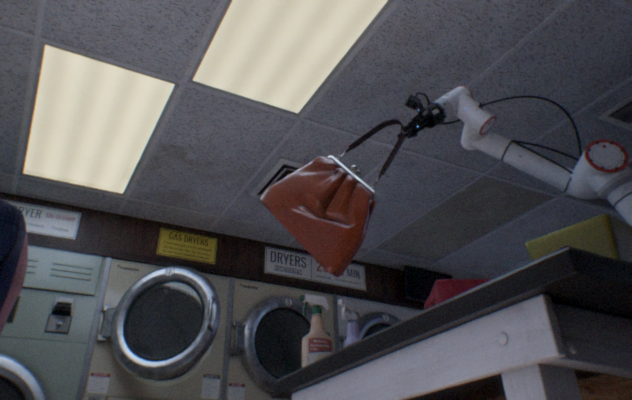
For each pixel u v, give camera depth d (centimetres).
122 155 311.3
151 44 238.7
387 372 125.5
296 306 391.7
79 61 247.8
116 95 267.5
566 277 87.6
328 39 237.3
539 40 240.1
